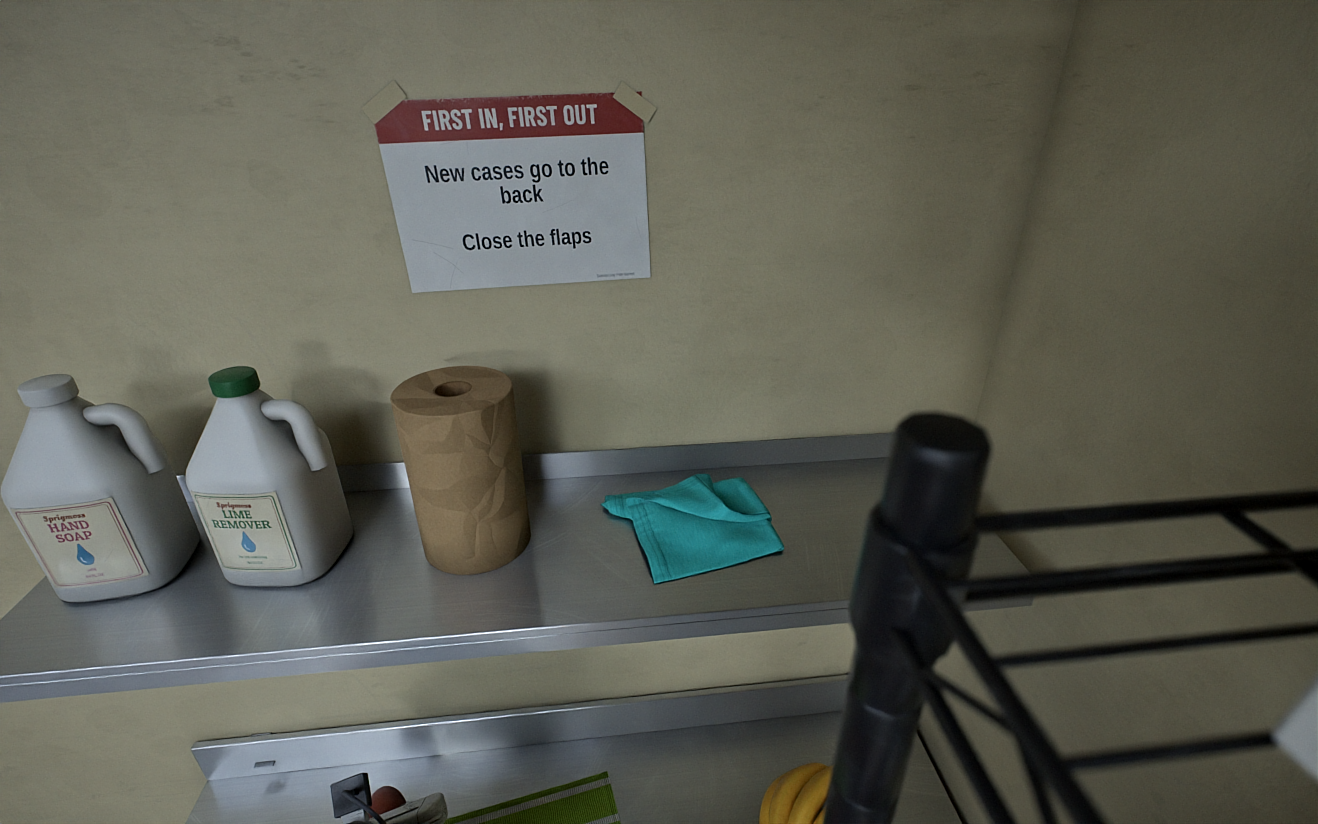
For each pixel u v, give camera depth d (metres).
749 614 0.709
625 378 0.868
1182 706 0.643
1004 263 0.861
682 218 0.781
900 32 0.717
